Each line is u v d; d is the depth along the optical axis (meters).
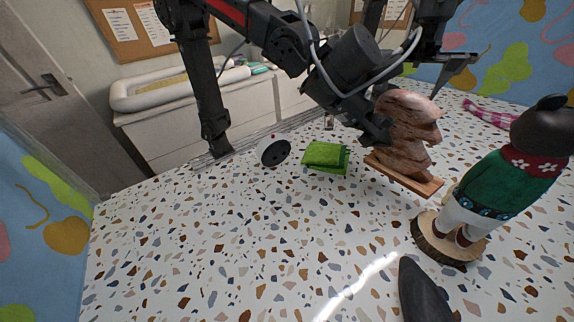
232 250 0.409
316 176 0.546
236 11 0.297
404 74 1.014
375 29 0.641
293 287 0.348
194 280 0.372
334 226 0.429
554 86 0.646
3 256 0.280
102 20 1.040
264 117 1.361
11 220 0.313
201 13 0.382
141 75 1.187
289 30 0.267
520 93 0.713
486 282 0.330
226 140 0.607
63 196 0.443
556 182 0.464
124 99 0.902
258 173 0.575
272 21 0.274
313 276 0.359
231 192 0.529
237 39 1.471
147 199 0.537
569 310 0.295
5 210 0.312
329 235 0.415
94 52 1.092
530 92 0.692
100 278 0.390
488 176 0.251
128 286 0.374
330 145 0.607
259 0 0.293
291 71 0.294
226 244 0.420
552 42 0.615
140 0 1.080
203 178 0.580
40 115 1.002
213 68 0.458
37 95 0.963
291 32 0.268
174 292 0.359
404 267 0.336
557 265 0.339
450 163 0.539
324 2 1.716
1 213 0.304
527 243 0.370
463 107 0.741
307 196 0.497
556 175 0.217
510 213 0.260
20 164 0.377
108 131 1.190
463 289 0.325
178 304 0.345
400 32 1.466
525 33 0.649
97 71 1.137
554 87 0.646
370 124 0.310
